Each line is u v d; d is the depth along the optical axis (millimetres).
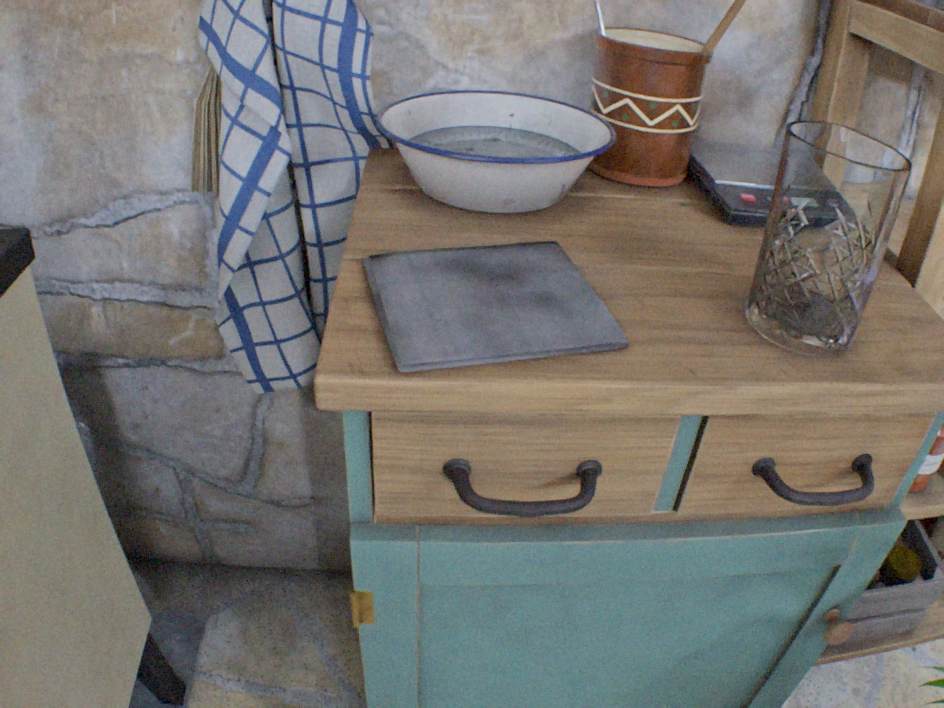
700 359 482
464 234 622
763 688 739
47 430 679
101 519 811
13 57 738
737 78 805
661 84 678
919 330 536
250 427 1088
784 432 525
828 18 757
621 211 687
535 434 514
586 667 690
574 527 575
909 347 512
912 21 590
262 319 894
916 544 1058
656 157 724
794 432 526
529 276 546
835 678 1096
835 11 726
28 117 786
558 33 775
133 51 755
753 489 560
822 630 675
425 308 500
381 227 626
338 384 446
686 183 771
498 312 501
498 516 562
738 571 599
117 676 812
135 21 734
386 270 543
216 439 1098
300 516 1201
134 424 1077
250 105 714
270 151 758
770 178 738
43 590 644
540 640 655
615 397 460
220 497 1173
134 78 774
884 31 637
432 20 762
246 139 746
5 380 592
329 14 664
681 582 614
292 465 1130
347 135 790
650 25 769
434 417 502
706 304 545
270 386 943
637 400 462
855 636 1018
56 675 645
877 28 649
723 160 773
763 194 705
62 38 734
